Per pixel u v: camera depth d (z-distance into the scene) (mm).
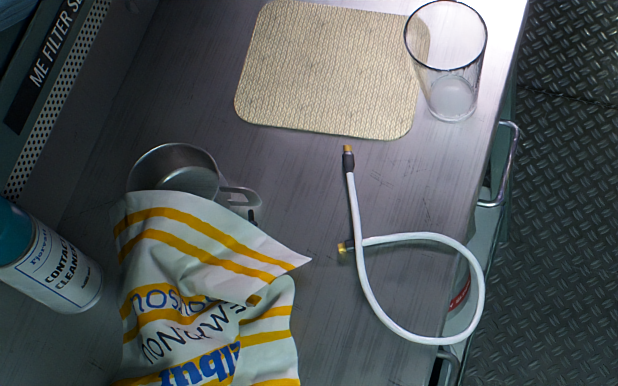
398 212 1024
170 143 970
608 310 1882
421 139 1058
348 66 1083
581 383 1824
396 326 968
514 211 1946
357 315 978
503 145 1467
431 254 1009
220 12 1100
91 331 953
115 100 1049
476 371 1818
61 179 978
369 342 969
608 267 1916
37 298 900
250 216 1002
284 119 1053
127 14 1035
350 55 1089
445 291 995
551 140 2013
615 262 1921
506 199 1684
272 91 1064
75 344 947
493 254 1670
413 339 964
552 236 1932
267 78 1070
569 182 1980
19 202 913
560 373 1828
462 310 1640
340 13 1109
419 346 971
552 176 1982
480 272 1016
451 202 1032
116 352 947
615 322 1874
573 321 1868
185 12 1097
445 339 973
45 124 922
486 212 1711
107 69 1019
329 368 956
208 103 1056
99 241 988
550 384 1819
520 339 1847
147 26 1085
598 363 1840
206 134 1042
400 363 963
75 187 1008
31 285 862
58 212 986
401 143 1055
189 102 1055
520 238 1925
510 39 1115
